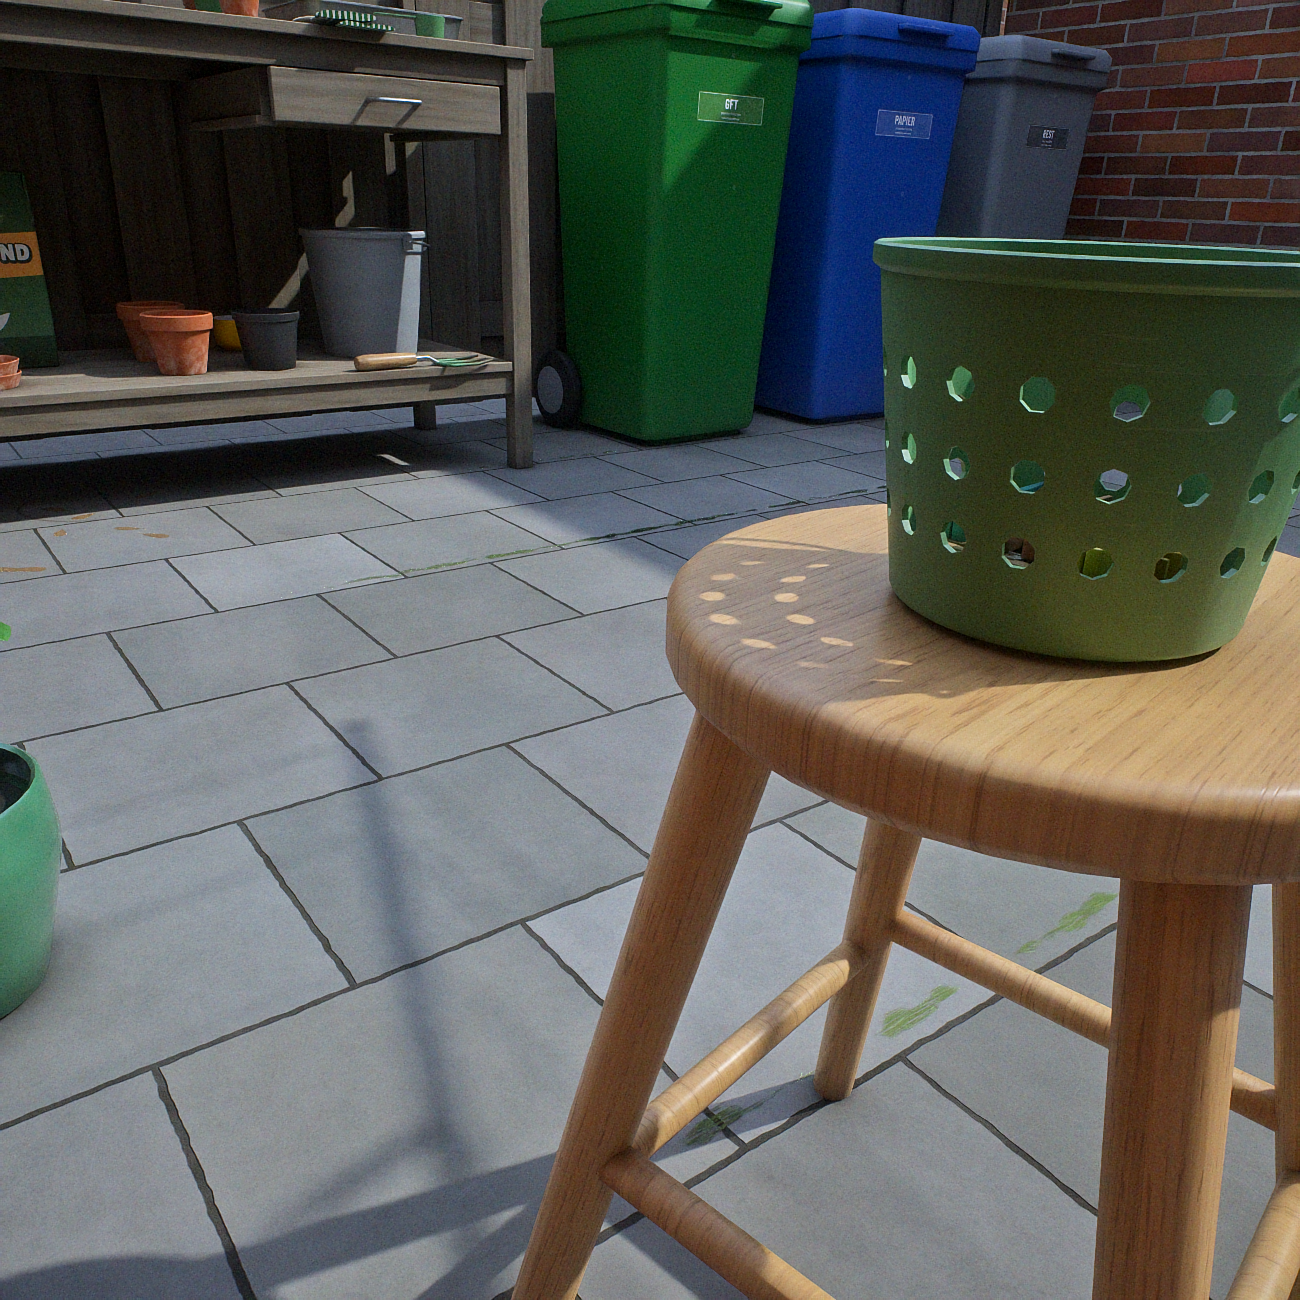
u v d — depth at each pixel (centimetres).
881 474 254.9
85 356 229.4
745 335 278.6
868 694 32.5
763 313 279.7
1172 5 325.6
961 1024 84.4
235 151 244.1
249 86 199.6
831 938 93.8
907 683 33.5
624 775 119.1
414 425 288.7
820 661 34.8
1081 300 30.2
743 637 36.4
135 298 241.8
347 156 258.5
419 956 90.0
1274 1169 72.4
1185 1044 30.9
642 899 44.3
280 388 212.7
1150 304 29.6
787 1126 74.6
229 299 256.3
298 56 195.6
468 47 210.9
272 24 189.7
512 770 119.4
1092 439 31.7
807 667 34.3
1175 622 34.5
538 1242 51.1
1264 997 88.3
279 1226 66.3
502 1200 68.5
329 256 228.6
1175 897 30.5
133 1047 79.7
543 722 130.5
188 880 98.9
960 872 103.6
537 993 86.3
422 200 266.6
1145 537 32.8
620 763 121.6
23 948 80.5
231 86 207.3
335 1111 74.7
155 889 97.5
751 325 278.6
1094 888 101.8
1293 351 30.5
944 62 279.8
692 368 271.9
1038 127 312.5
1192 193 332.3
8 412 186.9
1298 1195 50.7
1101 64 315.6
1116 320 30.0
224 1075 77.4
